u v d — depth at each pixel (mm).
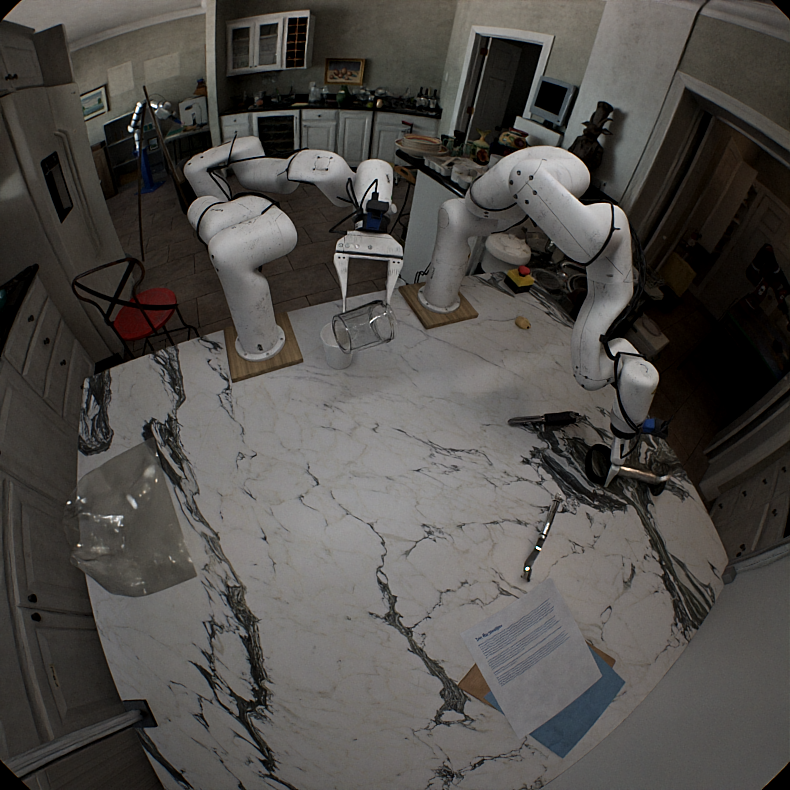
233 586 475
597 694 390
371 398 735
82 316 1266
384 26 2260
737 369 2660
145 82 2286
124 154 2989
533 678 424
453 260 770
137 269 2202
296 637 444
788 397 1103
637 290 428
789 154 497
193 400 670
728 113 693
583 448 728
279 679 394
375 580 522
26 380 786
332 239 2621
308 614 472
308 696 383
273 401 698
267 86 2827
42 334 940
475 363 834
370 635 464
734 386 2442
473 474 661
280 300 2120
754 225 2132
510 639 471
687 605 494
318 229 2701
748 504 1048
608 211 380
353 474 631
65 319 1198
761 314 2085
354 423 695
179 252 2364
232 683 370
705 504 1597
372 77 2875
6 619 289
